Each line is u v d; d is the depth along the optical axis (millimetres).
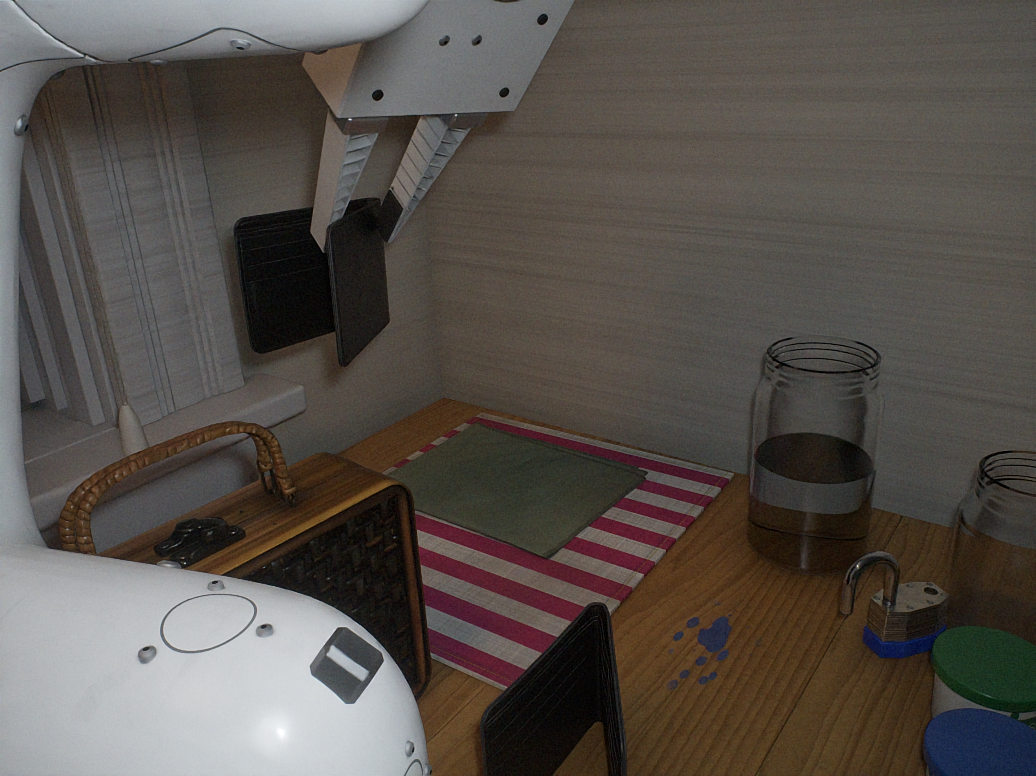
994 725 448
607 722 463
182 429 708
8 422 239
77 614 185
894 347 717
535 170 872
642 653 584
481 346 1001
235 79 750
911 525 715
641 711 534
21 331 760
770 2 683
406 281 977
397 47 412
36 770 165
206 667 169
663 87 761
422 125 516
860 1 645
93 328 690
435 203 969
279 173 807
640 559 682
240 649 173
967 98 625
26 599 190
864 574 655
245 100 763
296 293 561
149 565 211
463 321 1005
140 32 179
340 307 511
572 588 650
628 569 670
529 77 489
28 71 207
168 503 757
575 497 770
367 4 169
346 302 521
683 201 787
